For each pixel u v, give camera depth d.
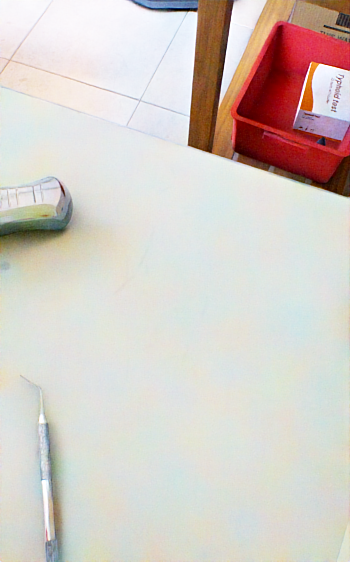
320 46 1.260
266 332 0.369
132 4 1.670
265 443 0.336
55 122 0.439
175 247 0.394
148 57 1.574
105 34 1.607
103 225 0.399
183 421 0.340
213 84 0.928
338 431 0.342
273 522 0.317
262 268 0.390
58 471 0.324
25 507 0.314
